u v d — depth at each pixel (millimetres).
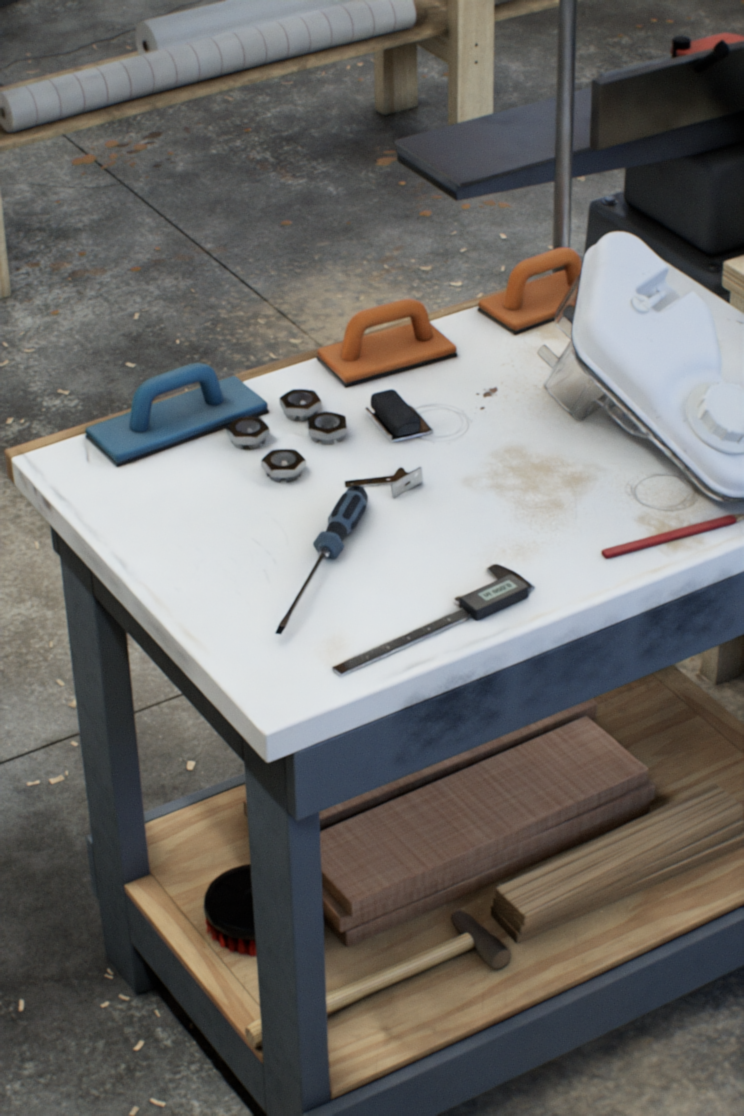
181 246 4743
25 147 5136
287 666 2387
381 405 2737
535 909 2836
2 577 3839
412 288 4587
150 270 4664
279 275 4638
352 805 2967
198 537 2571
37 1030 3030
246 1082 2806
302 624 2443
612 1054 2984
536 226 4790
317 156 5065
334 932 2886
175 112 5263
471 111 4972
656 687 3266
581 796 2973
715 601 2568
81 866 3283
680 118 3306
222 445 2718
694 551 2536
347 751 2376
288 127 5186
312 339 4443
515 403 2782
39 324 4501
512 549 2544
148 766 3455
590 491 2631
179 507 2618
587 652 2496
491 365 2852
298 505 2618
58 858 3297
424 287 4590
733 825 2978
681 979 2908
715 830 2968
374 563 2528
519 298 2921
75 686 2869
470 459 2687
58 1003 3069
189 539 2568
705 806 2980
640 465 2672
